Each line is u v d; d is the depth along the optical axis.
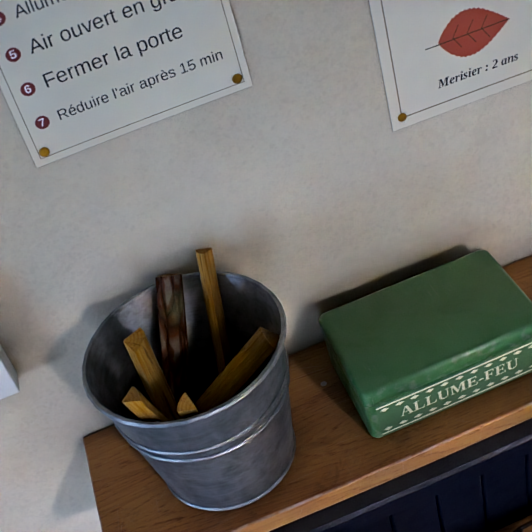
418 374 0.860
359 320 0.932
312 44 0.813
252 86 0.819
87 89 0.770
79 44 0.744
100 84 0.771
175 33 0.766
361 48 0.831
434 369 0.862
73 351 0.927
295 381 0.986
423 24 0.834
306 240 0.938
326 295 0.990
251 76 0.813
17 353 0.906
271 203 0.899
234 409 0.762
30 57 0.737
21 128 0.771
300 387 0.977
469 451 1.212
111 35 0.749
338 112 0.863
